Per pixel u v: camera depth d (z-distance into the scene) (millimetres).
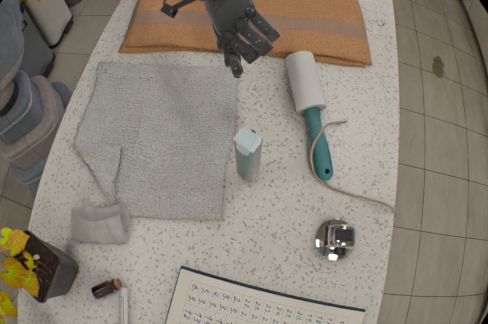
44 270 421
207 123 588
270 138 582
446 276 1302
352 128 586
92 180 562
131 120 593
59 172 568
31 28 1399
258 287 501
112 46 656
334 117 593
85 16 1829
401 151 1506
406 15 1800
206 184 548
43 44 1566
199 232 532
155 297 498
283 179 558
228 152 568
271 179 558
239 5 438
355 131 584
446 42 1741
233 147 577
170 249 523
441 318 1233
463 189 1436
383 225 529
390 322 1253
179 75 619
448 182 1451
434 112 1574
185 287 493
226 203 547
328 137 581
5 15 525
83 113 605
